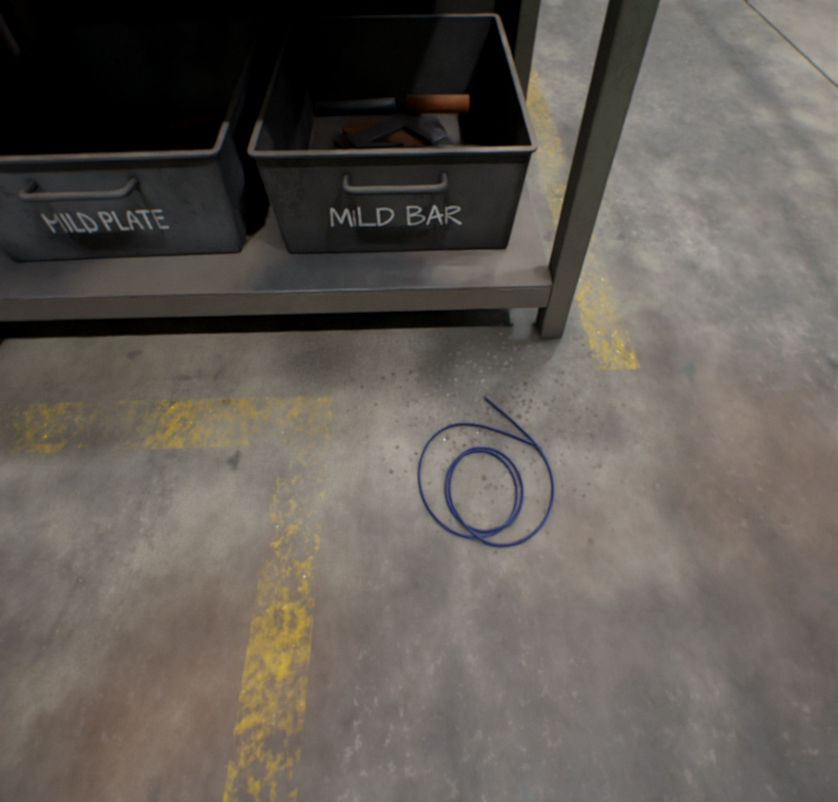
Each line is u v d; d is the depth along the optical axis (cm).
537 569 57.8
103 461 65.6
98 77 89.8
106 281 70.2
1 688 50.9
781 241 91.8
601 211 96.8
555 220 95.2
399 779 46.8
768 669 52.0
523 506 62.2
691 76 130.0
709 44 141.4
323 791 46.2
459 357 75.9
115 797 45.9
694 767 47.3
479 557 58.6
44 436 67.8
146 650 52.9
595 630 54.1
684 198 99.3
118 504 62.2
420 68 91.0
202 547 59.2
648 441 67.6
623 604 55.7
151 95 92.3
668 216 96.0
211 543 59.5
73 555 58.6
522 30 89.7
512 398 71.5
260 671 51.8
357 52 88.9
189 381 73.1
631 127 115.0
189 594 56.1
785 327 79.6
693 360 75.7
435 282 70.3
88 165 61.5
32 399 71.2
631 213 96.5
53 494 63.0
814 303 82.7
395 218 69.2
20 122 75.2
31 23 86.2
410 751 48.0
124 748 48.0
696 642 53.5
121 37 85.9
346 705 50.1
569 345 77.3
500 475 64.6
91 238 69.9
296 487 63.6
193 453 66.4
